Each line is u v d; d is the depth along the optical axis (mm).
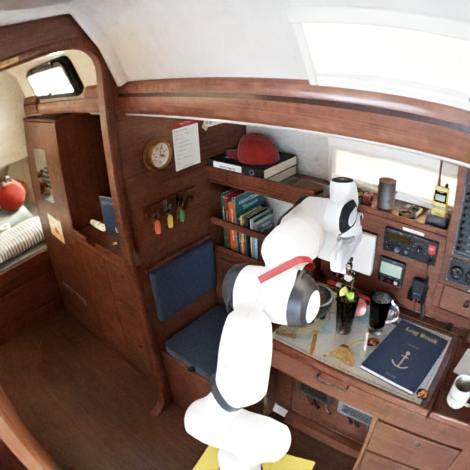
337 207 1090
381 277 1503
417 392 1104
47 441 1763
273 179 1715
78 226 2122
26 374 2230
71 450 1743
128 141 1448
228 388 773
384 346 1294
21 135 2175
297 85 873
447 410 1023
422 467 1107
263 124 1002
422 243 1330
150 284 1759
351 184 1128
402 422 1099
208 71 1048
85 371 2314
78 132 1940
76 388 2177
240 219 1857
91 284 2240
